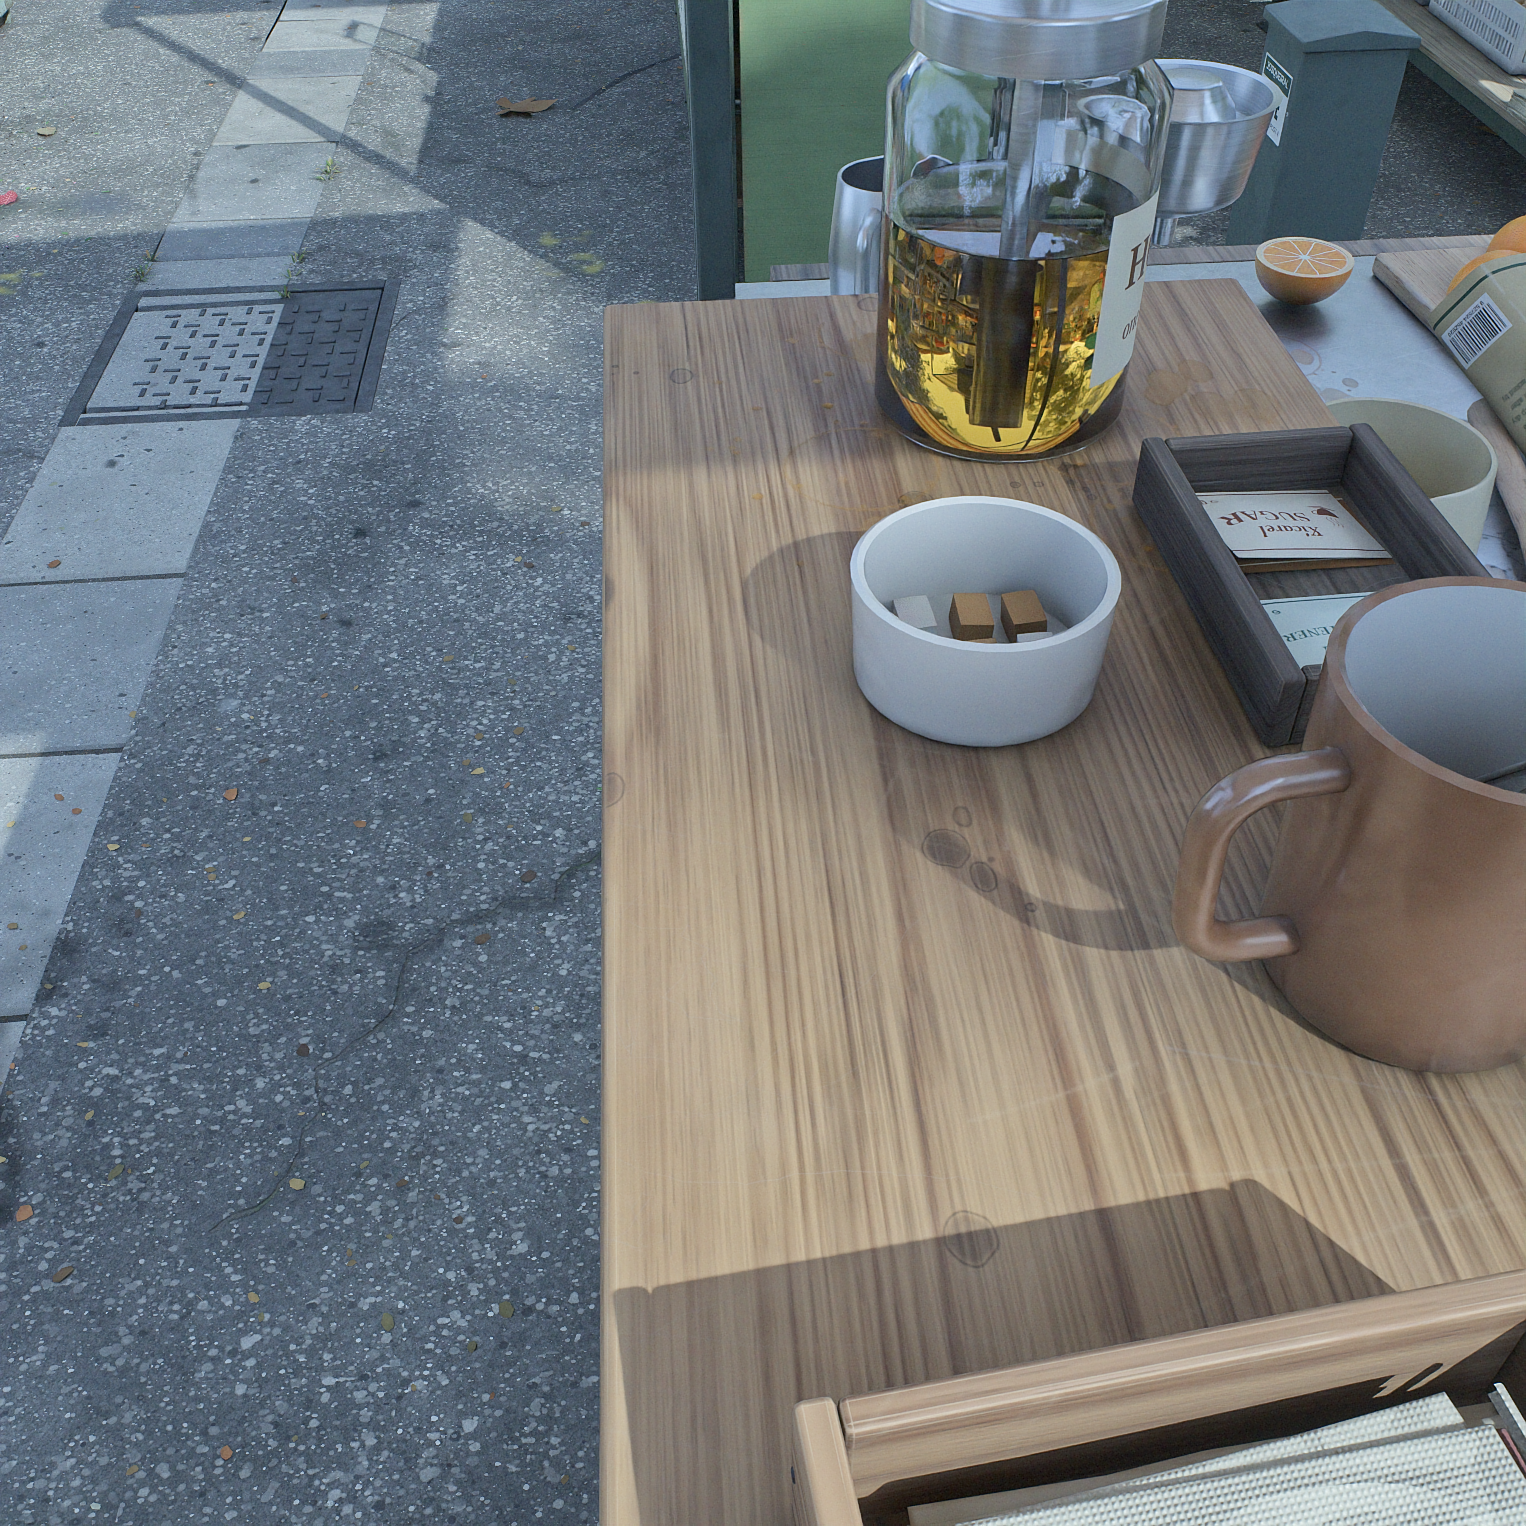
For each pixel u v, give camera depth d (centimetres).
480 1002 186.1
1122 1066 37.2
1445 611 36.4
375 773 217.2
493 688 231.2
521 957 191.4
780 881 41.9
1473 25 369.8
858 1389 31.3
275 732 224.0
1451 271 121.2
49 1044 182.0
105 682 233.4
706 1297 32.8
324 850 205.8
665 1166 35.2
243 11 486.4
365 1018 184.5
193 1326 155.2
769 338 65.9
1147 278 124.9
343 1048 181.1
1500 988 34.2
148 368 308.9
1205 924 35.4
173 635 241.8
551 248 349.8
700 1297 32.8
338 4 492.1
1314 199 175.3
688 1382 31.4
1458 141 394.1
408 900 198.8
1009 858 42.5
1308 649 47.0
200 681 233.1
